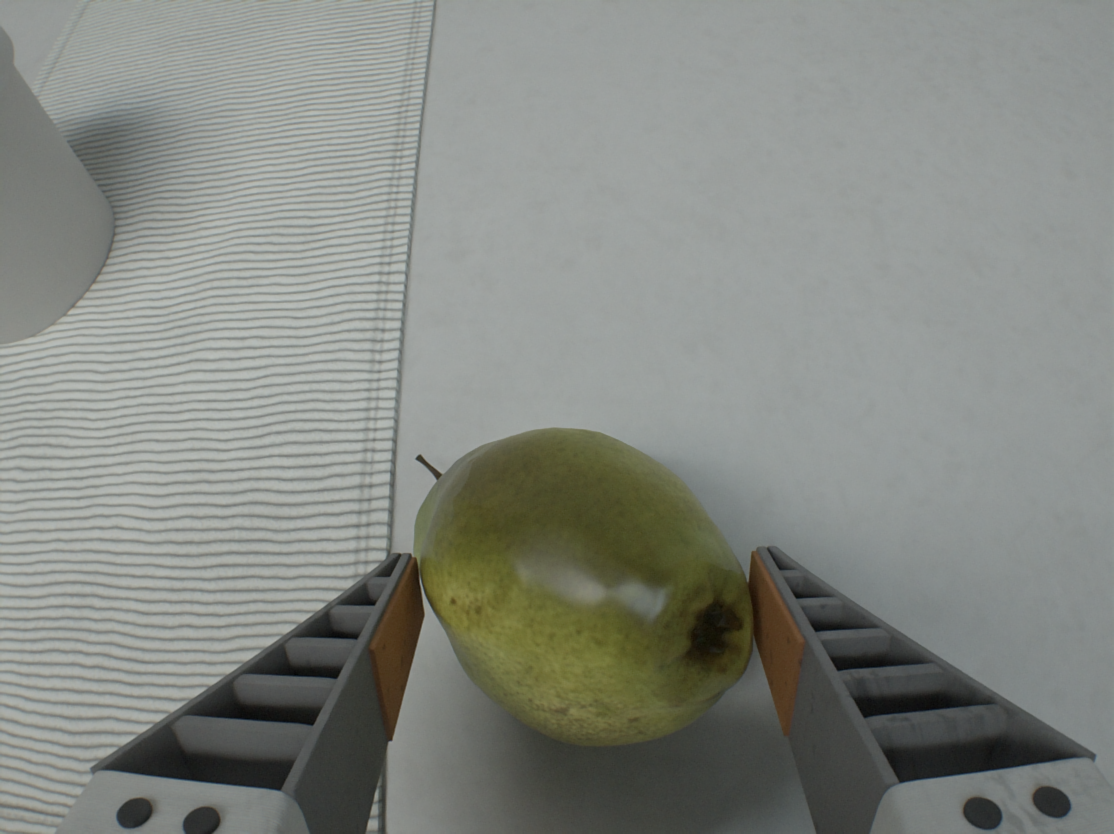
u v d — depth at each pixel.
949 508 0.184
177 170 0.250
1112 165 0.232
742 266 0.220
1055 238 0.219
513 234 0.230
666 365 0.207
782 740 0.164
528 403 0.205
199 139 0.256
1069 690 0.162
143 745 0.082
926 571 0.178
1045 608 0.171
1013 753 0.083
